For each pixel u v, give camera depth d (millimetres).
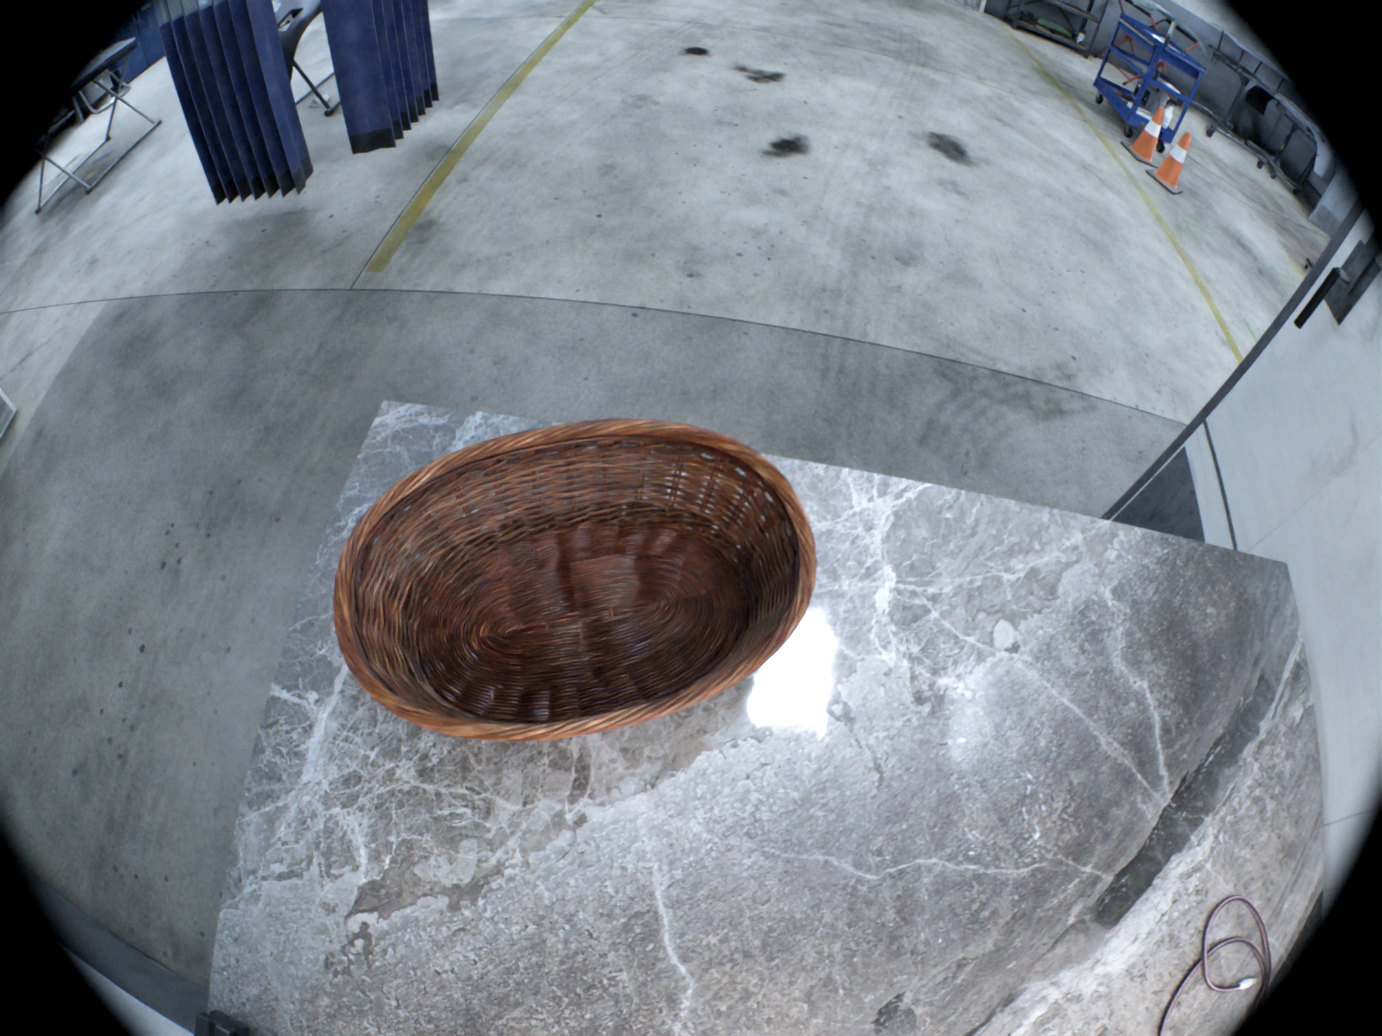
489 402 1787
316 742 523
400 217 2225
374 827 493
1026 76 3904
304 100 2899
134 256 2154
